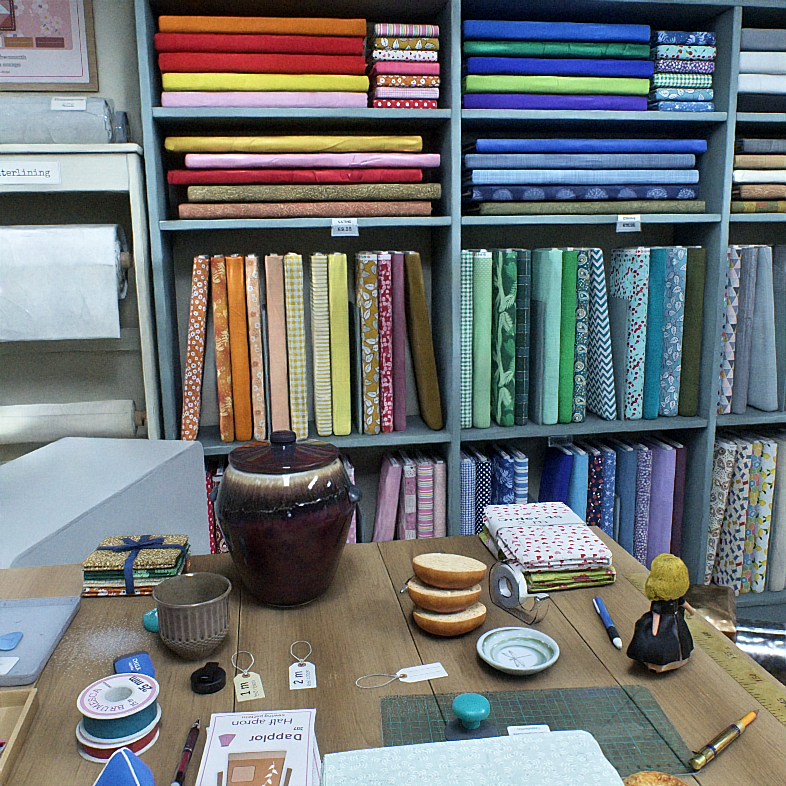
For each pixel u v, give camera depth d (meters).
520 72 2.279
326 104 2.211
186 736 0.791
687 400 2.571
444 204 2.375
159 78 2.314
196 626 0.907
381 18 2.387
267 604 1.079
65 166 2.063
